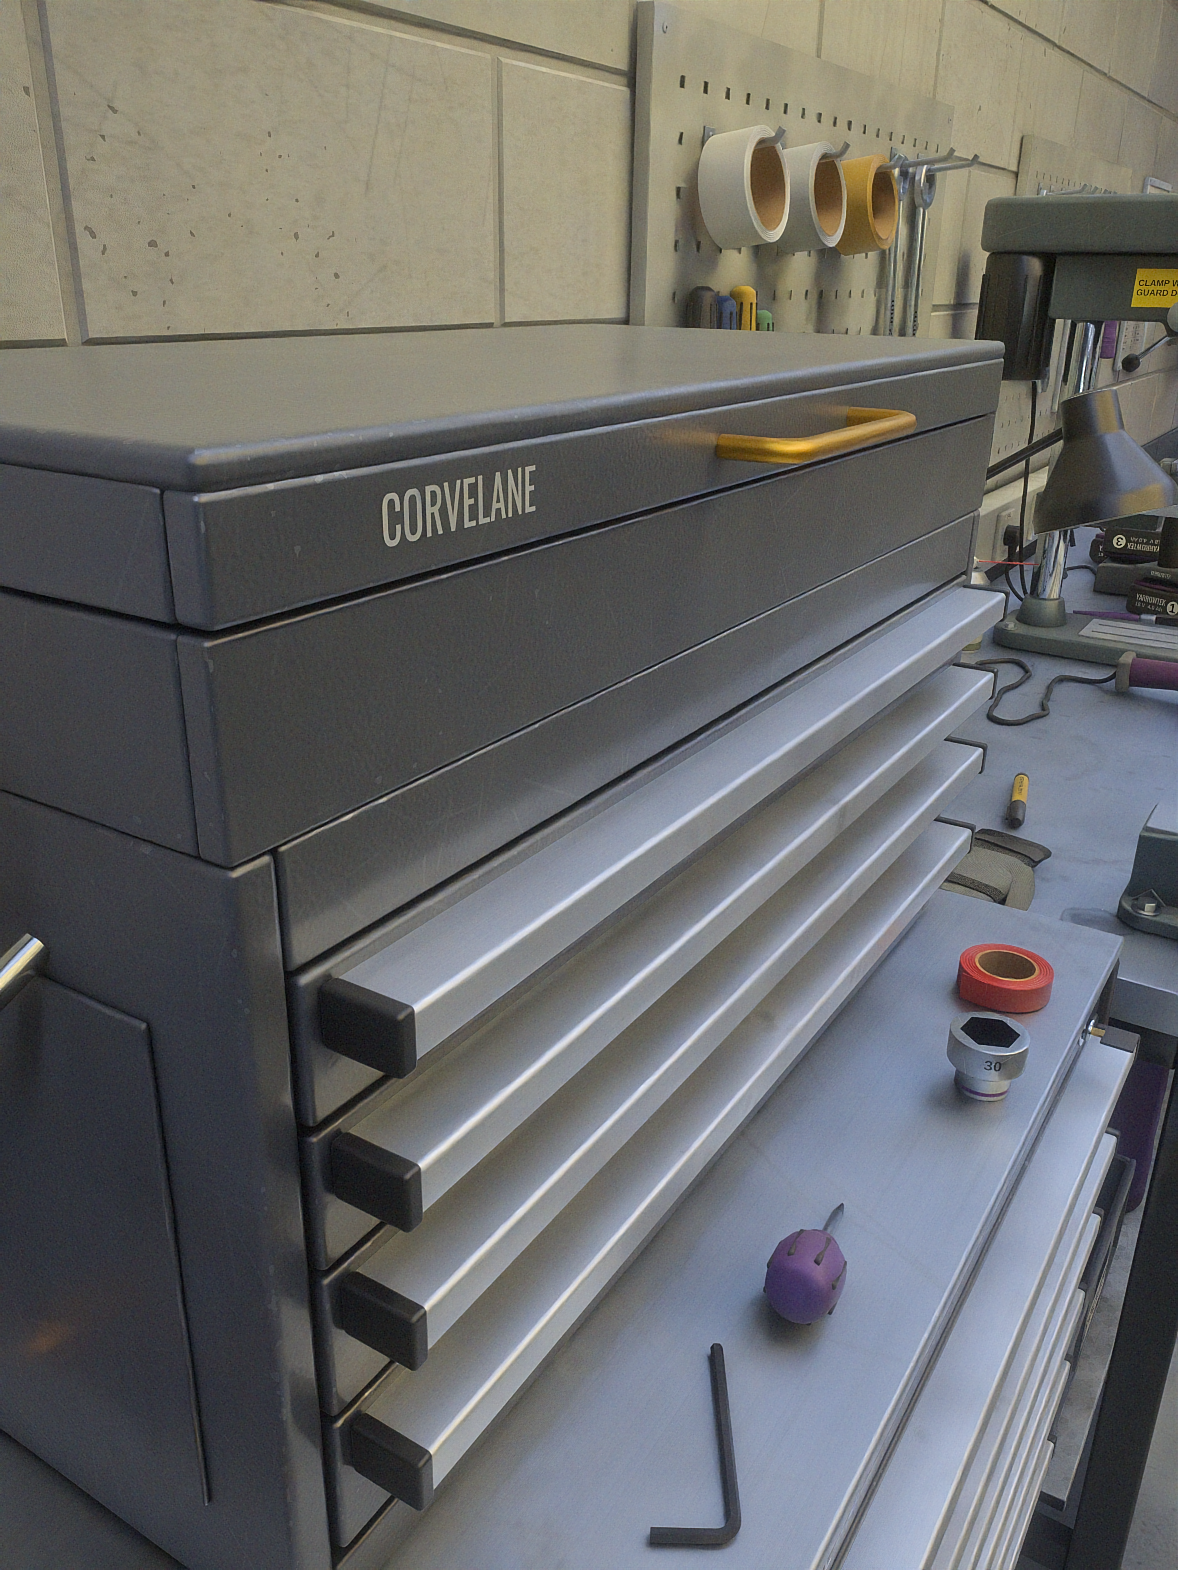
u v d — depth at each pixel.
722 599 0.546
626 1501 0.507
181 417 0.344
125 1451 0.469
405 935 0.398
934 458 0.753
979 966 0.865
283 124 0.798
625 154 1.124
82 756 0.348
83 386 0.421
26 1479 0.513
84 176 0.692
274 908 0.347
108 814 0.350
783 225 1.217
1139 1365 1.217
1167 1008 1.058
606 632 0.468
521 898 0.423
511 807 0.438
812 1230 0.606
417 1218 0.381
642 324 1.174
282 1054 0.363
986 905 0.991
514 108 0.984
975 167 1.927
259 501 0.308
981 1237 0.660
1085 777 1.499
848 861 0.709
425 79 0.895
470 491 0.378
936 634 0.742
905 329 1.811
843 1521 0.507
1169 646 1.918
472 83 0.937
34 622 0.341
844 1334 0.588
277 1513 0.422
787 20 1.324
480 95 0.947
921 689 0.824
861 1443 0.534
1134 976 1.074
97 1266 0.430
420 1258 0.420
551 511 0.417
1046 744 1.603
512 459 0.392
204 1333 0.411
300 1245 0.389
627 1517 0.501
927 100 1.642
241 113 0.770
